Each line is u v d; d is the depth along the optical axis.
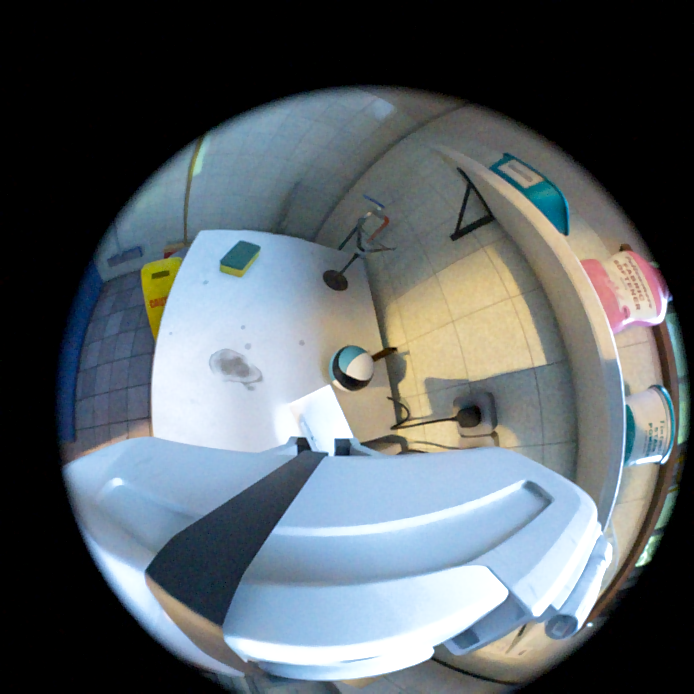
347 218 0.635
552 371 0.223
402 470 0.059
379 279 0.538
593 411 0.105
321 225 0.862
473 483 0.050
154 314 0.347
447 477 0.055
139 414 0.448
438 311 0.400
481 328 0.326
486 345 0.325
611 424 0.063
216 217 0.425
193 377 0.210
